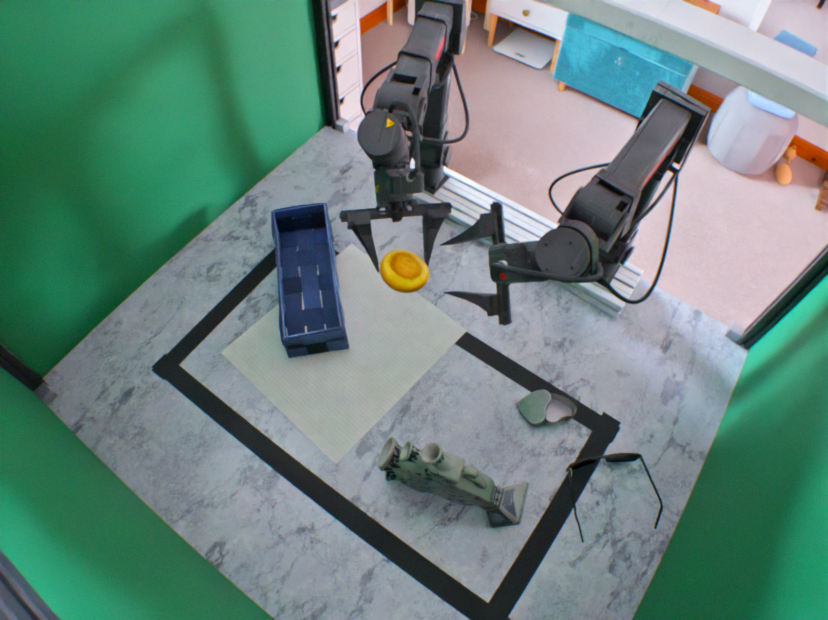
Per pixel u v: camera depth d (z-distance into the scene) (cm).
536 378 107.4
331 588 87.1
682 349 110.9
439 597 86.6
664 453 99.3
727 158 236.7
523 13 259.3
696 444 100.2
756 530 63.0
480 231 75.2
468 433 101.5
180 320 113.5
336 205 130.4
